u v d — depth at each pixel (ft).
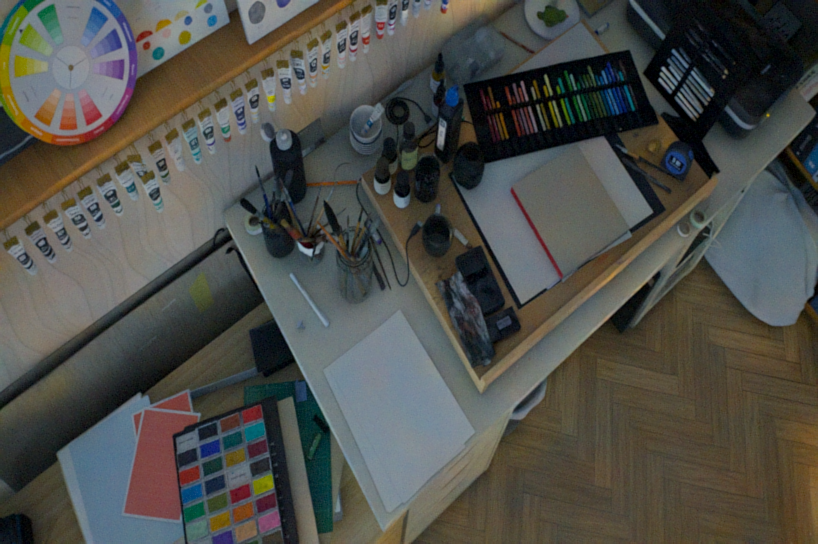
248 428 5.235
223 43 4.362
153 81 4.223
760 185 7.259
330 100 5.746
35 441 5.689
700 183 5.778
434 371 5.159
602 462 7.442
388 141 5.472
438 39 6.248
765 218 7.266
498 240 5.469
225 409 5.747
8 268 4.546
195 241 5.738
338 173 5.806
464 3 6.168
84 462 5.296
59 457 5.299
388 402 5.051
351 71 5.690
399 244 5.463
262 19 4.325
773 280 7.483
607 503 7.278
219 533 4.938
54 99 3.797
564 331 5.351
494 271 5.371
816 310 8.014
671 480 7.402
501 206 5.591
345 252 4.705
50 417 5.652
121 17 3.827
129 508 5.180
